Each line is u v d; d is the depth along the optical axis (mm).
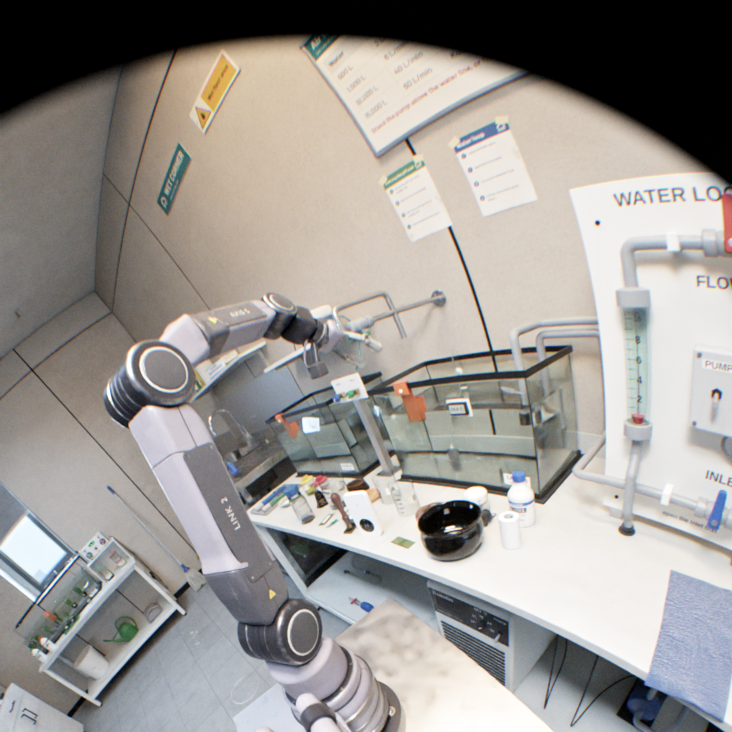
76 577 2638
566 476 642
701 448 257
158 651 2873
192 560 3214
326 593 1821
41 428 1794
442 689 679
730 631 298
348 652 559
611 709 823
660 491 363
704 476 284
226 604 421
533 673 1028
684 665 332
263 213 484
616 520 513
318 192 360
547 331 410
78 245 729
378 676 778
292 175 317
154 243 742
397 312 542
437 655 729
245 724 905
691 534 399
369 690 558
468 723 612
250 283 834
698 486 305
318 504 1137
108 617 3011
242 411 1856
